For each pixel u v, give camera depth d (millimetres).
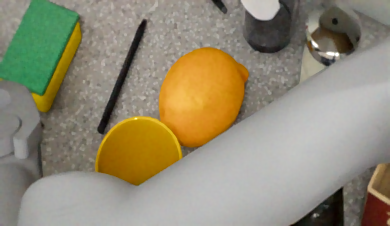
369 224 828
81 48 944
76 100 915
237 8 961
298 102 331
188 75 837
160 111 857
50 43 903
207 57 847
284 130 330
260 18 884
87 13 965
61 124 902
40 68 890
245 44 940
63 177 418
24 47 902
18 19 965
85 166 880
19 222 424
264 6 866
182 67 846
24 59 895
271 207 340
